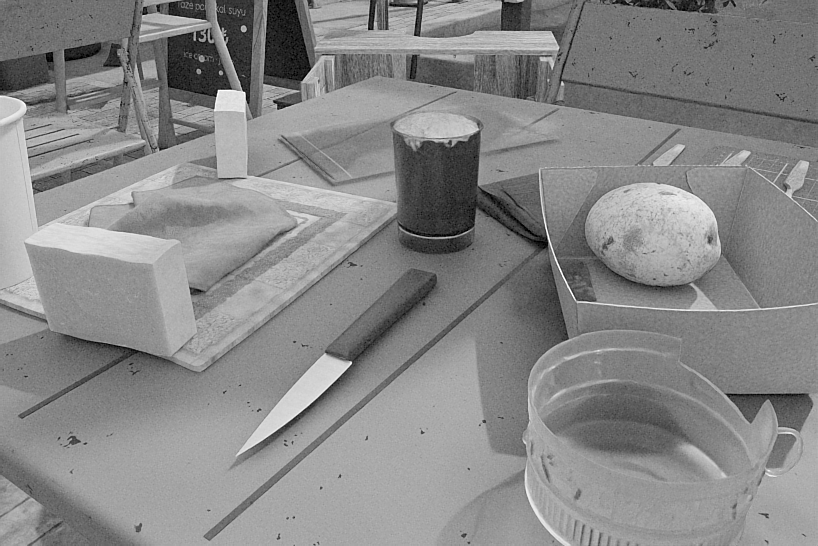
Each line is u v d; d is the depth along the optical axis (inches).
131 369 16.23
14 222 18.61
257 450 13.92
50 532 48.91
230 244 20.43
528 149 28.77
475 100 34.95
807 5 162.41
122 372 16.14
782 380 14.79
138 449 13.98
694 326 13.72
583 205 20.10
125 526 12.37
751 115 84.42
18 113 17.89
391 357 16.55
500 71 82.40
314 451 13.89
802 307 13.37
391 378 15.84
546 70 68.65
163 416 14.82
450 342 17.05
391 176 26.35
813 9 153.58
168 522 12.40
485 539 12.03
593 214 18.92
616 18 46.43
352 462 13.62
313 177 26.33
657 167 19.76
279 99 96.22
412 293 18.19
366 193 24.98
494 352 16.69
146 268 15.25
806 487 12.97
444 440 14.12
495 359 16.45
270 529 12.25
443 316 18.05
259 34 100.65
